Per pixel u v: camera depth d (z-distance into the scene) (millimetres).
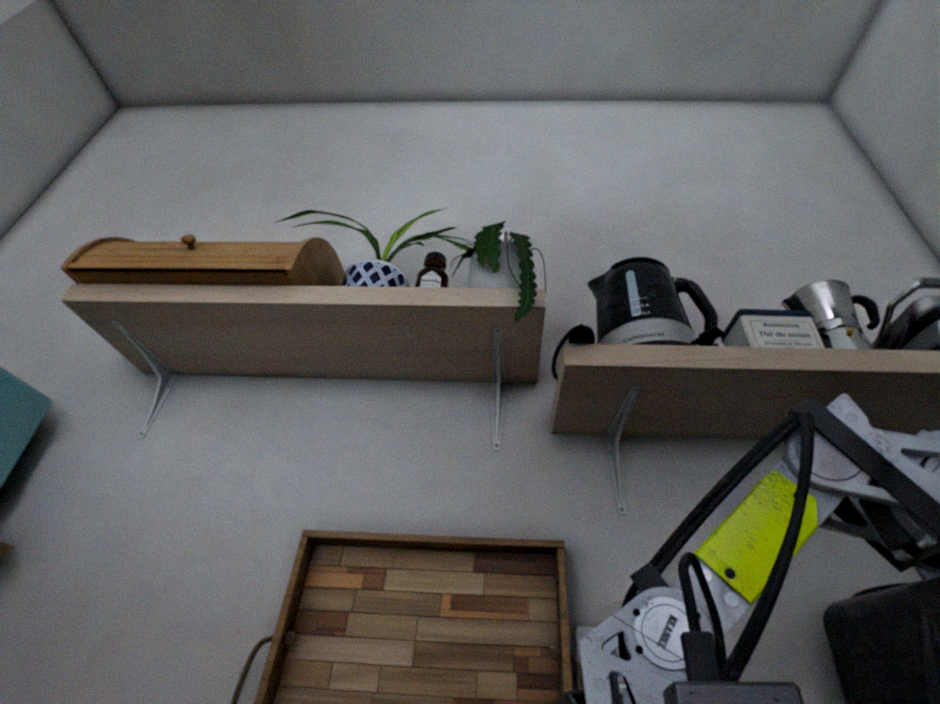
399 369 895
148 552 757
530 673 636
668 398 732
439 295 748
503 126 1421
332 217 1209
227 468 835
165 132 1467
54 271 1132
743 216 1165
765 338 706
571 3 1276
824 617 627
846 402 308
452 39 1363
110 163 1383
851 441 289
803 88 1424
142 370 942
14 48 1219
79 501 808
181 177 1329
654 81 1432
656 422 799
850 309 743
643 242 1123
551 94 1480
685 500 780
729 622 269
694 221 1160
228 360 896
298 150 1384
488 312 745
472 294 747
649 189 1234
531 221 1177
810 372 656
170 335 837
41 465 848
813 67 1374
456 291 751
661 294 788
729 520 295
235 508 794
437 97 1504
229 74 1470
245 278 764
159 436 874
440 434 860
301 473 826
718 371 664
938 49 1060
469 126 1427
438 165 1320
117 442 870
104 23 1359
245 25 1353
